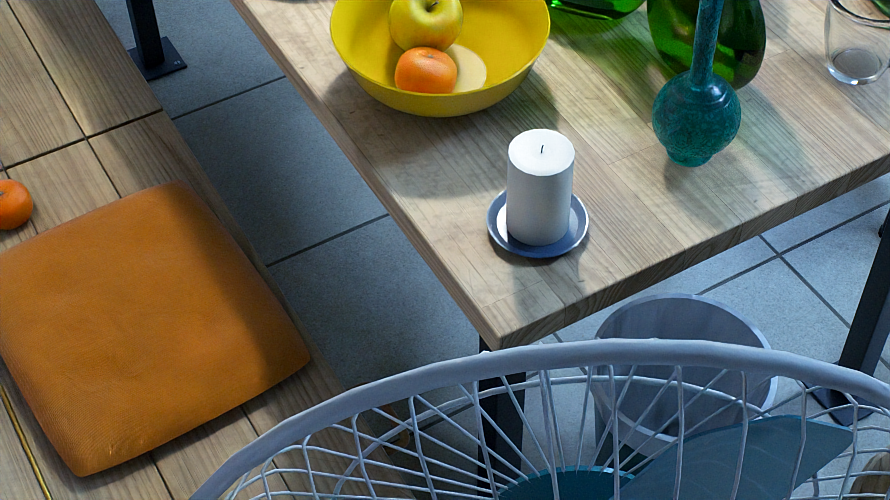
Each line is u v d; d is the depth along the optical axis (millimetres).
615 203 1297
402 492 1438
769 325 2143
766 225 1305
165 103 2501
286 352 1527
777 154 1337
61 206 1717
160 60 2559
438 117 1338
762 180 1314
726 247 1294
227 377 1501
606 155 1340
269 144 2426
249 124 2460
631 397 1959
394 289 2203
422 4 1373
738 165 1328
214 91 2520
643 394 1963
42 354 1523
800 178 1315
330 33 1351
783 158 1333
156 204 1672
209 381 1498
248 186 2359
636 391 1954
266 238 2279
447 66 1350
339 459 1466
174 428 1469
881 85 1400
